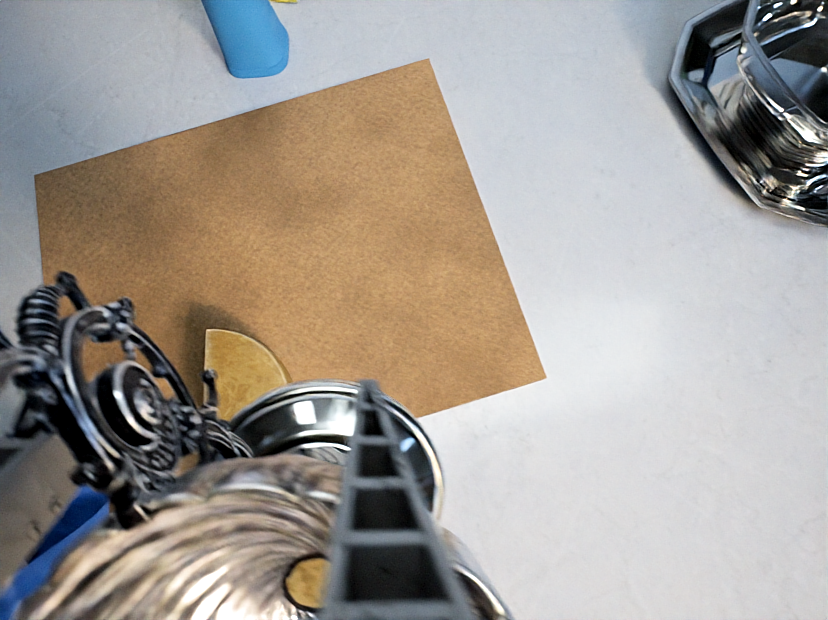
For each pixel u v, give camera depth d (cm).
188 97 58.4
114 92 59.3
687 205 50.8
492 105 55.4
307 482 11.6
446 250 50.8
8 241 54.9
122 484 10.4
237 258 52.1
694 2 57.2
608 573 42.5
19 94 60.1
